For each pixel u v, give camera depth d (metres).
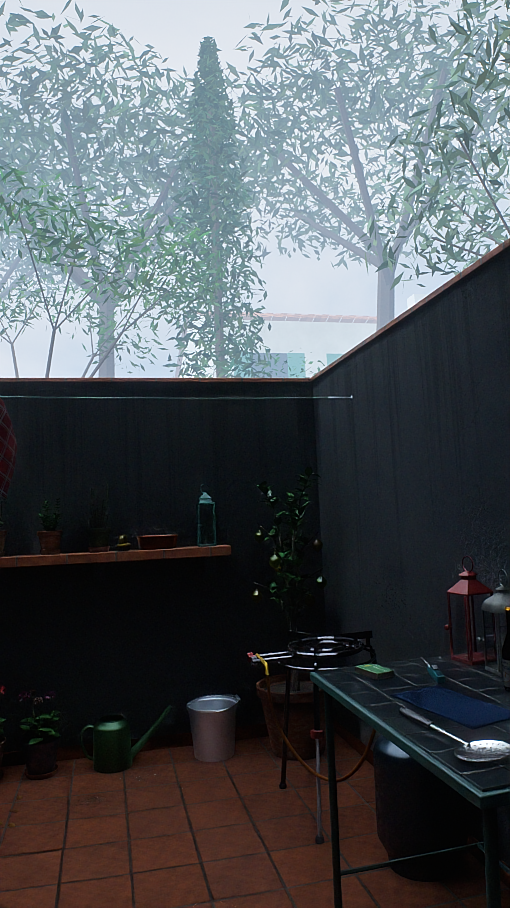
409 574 2.563
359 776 2.837
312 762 3.031
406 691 1.598
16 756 3.131
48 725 3.056
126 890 2.008
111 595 3.328
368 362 2.918
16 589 3.224
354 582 3.141
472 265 2.035
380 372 2.793
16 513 3.264
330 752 1.808
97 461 3.387
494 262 1.951
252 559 3.519
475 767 1.102
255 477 3.574
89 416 3.403
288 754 3.070
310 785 2.769
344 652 2.459
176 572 3.417
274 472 3.602
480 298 2.031
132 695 3.295
